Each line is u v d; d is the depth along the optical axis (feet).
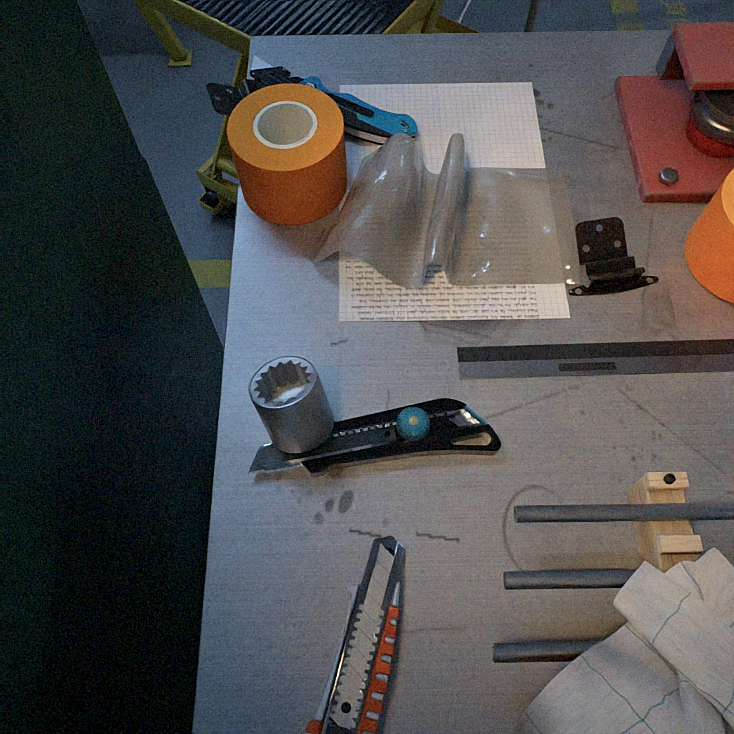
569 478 1.477
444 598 1.371
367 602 1.337
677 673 1.163
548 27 6.286
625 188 1.817
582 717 1.093
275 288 1.688
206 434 3.284
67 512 1.745
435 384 1.574
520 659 1.207
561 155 1.867
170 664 2.632
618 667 1.151
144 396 2.368
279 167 1.589
